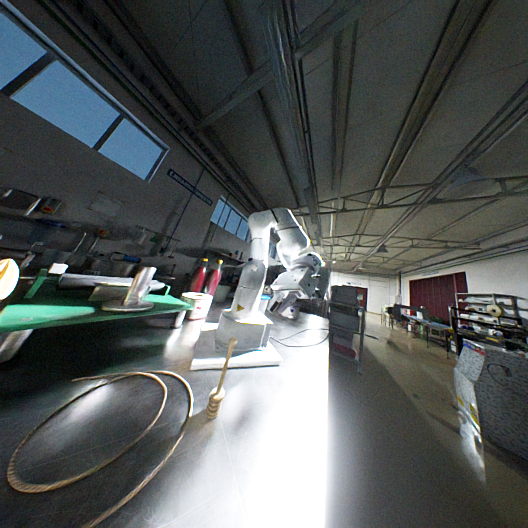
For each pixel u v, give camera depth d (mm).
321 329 629
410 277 8300
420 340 3954
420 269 7453
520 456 933
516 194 2450
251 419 168
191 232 2636
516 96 1436
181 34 1651
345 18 1173
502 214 3442
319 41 1305
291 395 217
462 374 1296
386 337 3545
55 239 1367
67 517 87
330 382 1330
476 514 613
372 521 538
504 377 1059
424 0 1370
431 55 1675
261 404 191
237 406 182
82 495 95
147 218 2005
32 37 1218
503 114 1963
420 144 2584
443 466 781
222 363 249
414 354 2627
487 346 1250
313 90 2034
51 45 1269
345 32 1566
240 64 1843
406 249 6705
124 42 1622
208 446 135
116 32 1561
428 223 4543
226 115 2404
